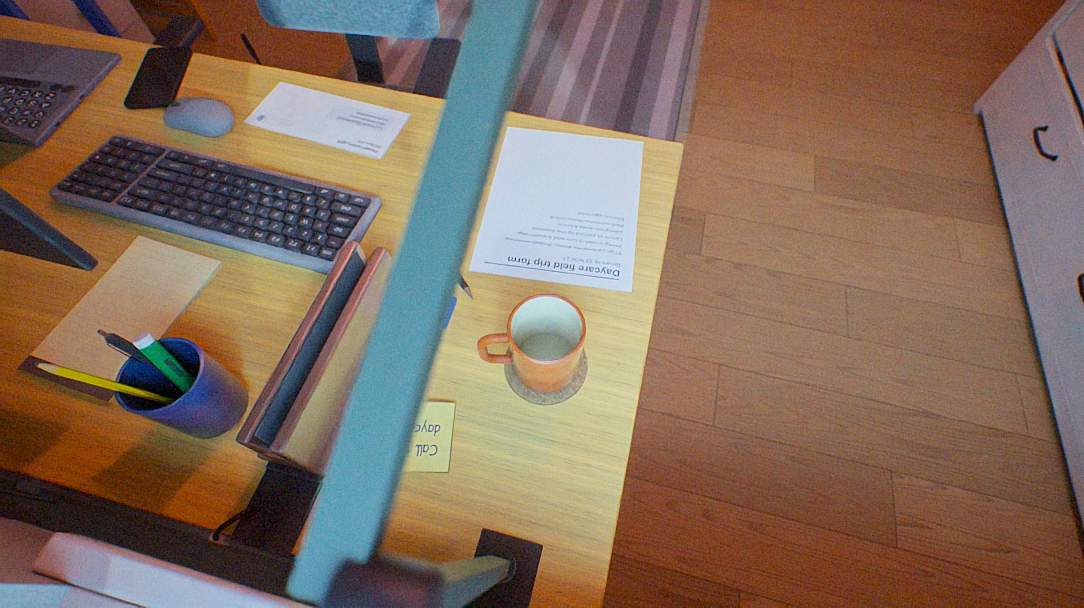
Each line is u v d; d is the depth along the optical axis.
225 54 2.077
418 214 0.159
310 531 0.142
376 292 0.578
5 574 0.322
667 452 1.296
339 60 2.065
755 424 1.333
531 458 0.557
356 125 0.811
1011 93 1.750
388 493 0.146
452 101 0.167
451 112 0.166
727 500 1.240
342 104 0.836
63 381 0.590
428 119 0.822
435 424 0.567
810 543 1.194
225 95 0.846
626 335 0.632
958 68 2.064
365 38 1.257
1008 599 1.143
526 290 0.663
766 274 1.567
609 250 0.695
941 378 1.402
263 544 0.508
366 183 0.753
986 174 1.778
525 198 0.740
